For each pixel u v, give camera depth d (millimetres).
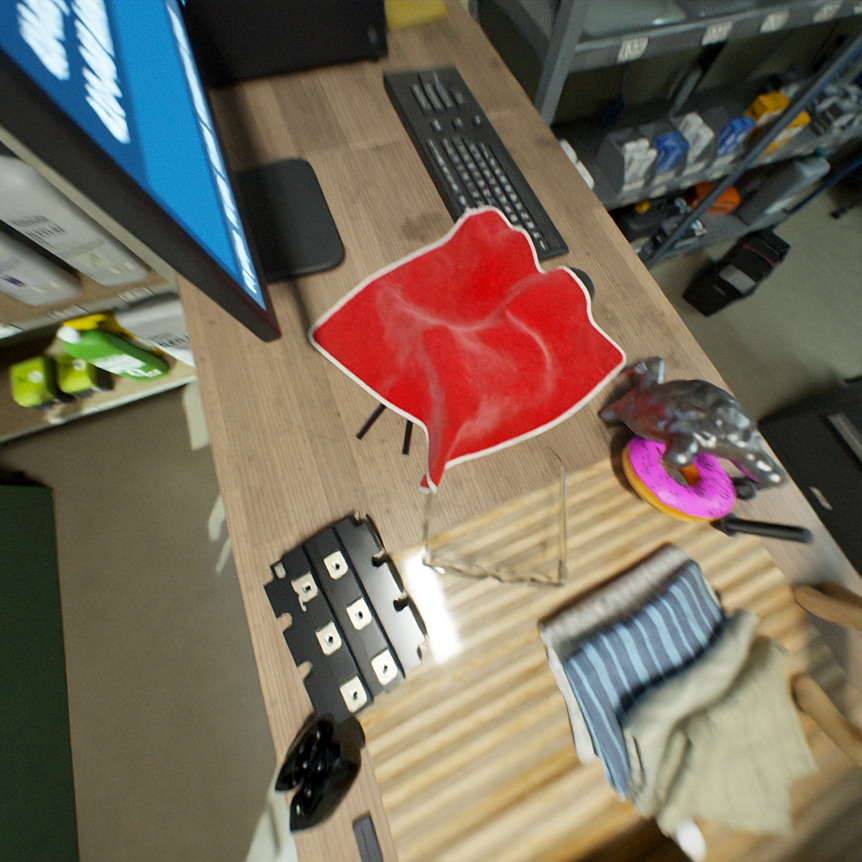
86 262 589
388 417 338
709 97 1091
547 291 353
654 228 1193
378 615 264
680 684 233
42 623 973
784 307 1575
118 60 153
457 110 465
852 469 1094
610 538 313
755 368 1461
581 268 412
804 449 1205
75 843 871
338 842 238
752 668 259
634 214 1142
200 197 186
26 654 914
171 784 924
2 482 1132
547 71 547
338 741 235
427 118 451
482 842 242
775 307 1572
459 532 306
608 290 404
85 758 929
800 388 1444
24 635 924
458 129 452
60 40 116
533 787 253
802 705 272
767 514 331
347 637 256
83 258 580
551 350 369
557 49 514
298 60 467
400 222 416
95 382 903
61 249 555
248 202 393
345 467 320
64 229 529
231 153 434
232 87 473
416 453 328
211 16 401
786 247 1366
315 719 243
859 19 1108
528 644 282
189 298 365
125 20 180
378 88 491
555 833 246
